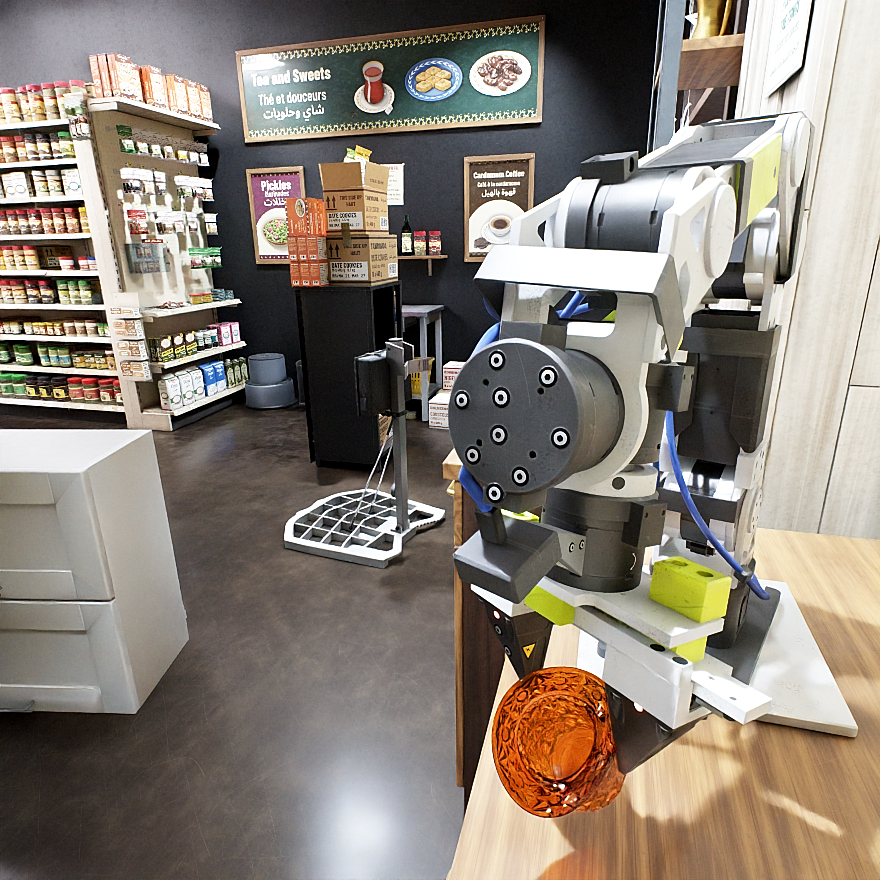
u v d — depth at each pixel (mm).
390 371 2469
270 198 4732
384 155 4394
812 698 514
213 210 4906
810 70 821
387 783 1493
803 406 917
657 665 269
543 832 415
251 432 4300
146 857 1323
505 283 282
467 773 1339
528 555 258
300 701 1766
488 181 4247
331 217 3127
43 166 4229
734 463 506
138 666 1742
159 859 1318
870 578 712
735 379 486
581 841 408
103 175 3897
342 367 3351
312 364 3397
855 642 602
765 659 562
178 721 1700
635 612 284
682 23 1339
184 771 1538
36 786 1503
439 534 2755
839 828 414
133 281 4185
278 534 2783
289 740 1628
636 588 312
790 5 912
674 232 234
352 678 1855
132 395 4341
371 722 1684
